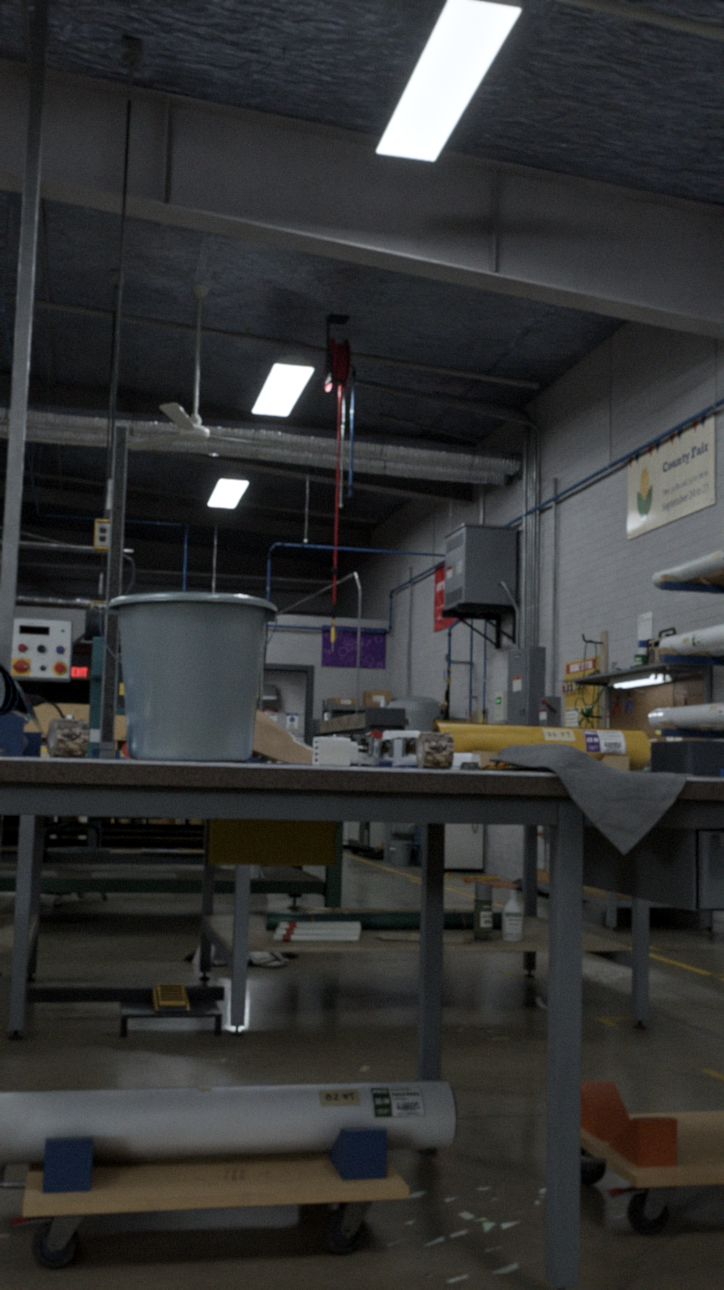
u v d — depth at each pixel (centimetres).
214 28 571.6
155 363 1043.7
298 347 926.3
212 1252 213.9
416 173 664.5
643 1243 223.9
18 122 619.6
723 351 731.1
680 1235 228.4
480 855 1108.8
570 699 932.1
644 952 422.7
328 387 900.9
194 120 640.0
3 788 185.1
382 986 491.4
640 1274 209.7
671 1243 224.3
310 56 586.7
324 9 550.5
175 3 555.7
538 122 625.5
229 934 439.0
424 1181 254.9
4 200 765.9
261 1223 228.4
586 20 541.8
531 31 552.9
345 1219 213.9
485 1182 255.4
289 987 482.9
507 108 615.5
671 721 649.9
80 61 608.0
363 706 1432.1
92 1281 200.4
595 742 280.2
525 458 1040.9
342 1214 214.3
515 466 1055.7
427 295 852.4
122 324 959.8
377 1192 211.7
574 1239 197.0
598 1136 245.2
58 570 1802.0
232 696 198.3
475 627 1174.5
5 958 535.3
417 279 827.6
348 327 924.0
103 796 188.1
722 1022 436.5
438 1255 215.5
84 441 1013.9
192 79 614.9
